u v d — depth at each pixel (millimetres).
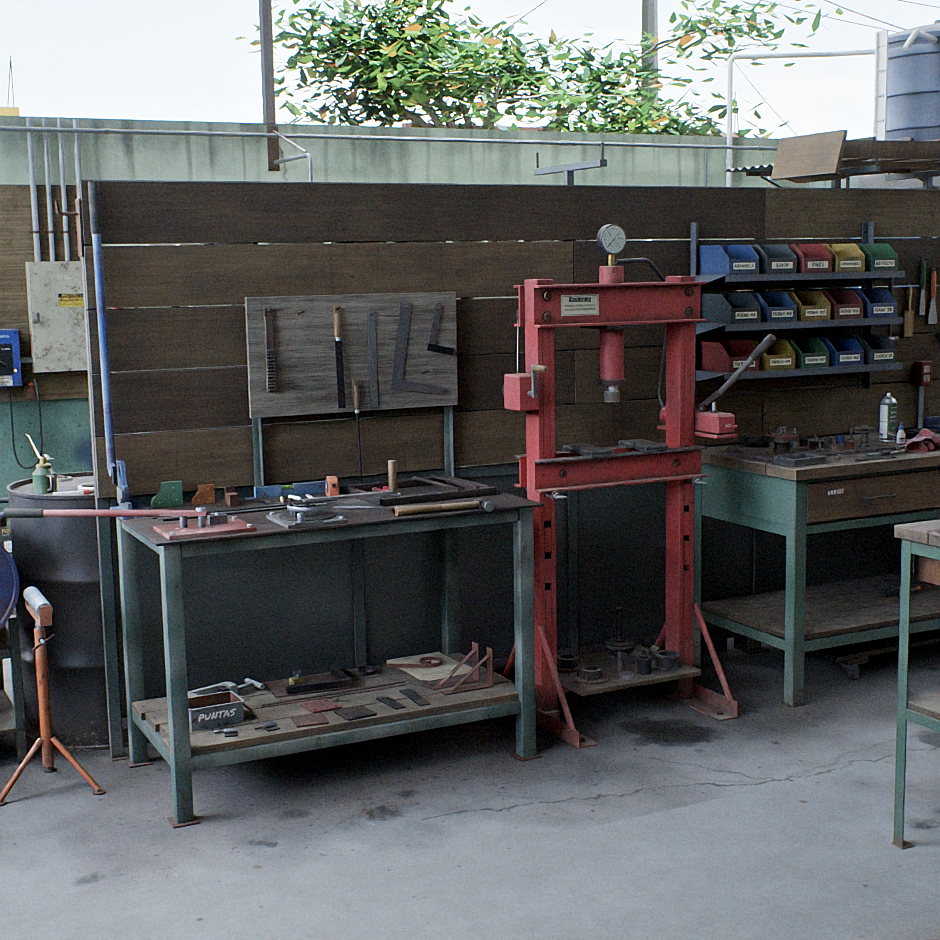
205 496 4627
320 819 4148
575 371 5278
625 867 3782
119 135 6858
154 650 4713
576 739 4719
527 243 5122
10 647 4587
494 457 5168
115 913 3561
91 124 6792
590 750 4696
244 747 4208
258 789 4396
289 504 4253
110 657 4636
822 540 5953
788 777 4418
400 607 5103
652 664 5130
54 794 4381
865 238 5812
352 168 7412
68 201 6773
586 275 5249
